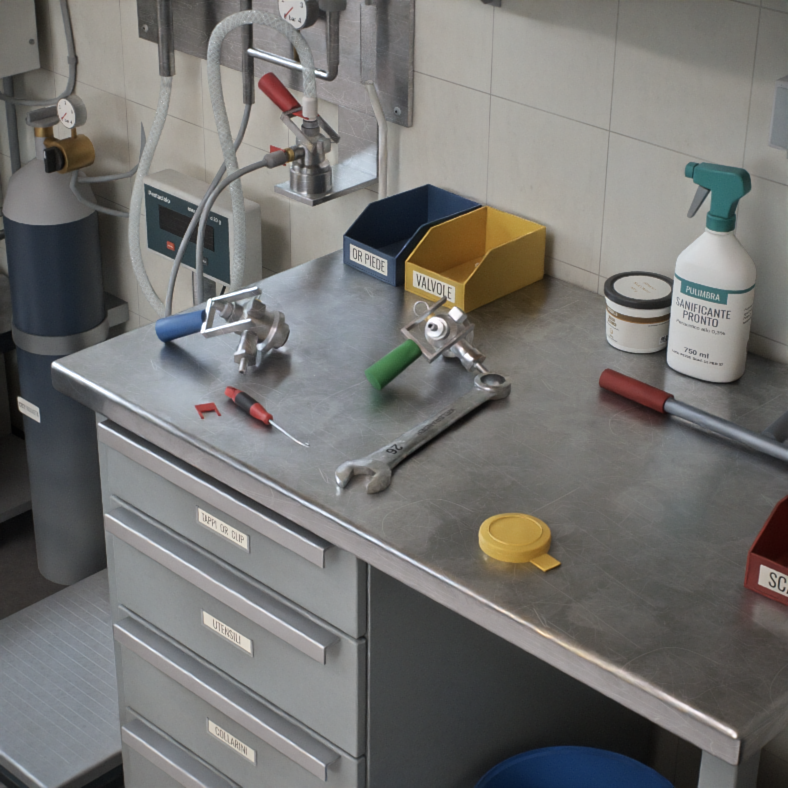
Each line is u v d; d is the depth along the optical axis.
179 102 2.815
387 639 1.936
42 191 2.885
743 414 2.013
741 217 2.111
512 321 2.224
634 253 2.249
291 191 2.474
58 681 2.831
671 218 2.187
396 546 1.762
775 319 2.126
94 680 2.835
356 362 2.118
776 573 1.669
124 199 3.015
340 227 2.638
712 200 2.005
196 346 2.151
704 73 2.079
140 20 2.795
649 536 1.782
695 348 2.071
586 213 2.284
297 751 2.008
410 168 2.488
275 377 2.081
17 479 3.373
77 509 3.157
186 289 2.974
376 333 2.188
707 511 1.826
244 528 1.979
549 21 2.220
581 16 2.181
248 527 1.972
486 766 2.188
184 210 2.689
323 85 2.541
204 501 2.018
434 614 1.987
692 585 1.705
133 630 2.202
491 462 1.910
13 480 3.369
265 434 1.959
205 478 1.968
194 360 2.117
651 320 2.121
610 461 1.915
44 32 3.016
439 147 2.433
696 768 2.487
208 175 2.825
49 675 2.845
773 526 1.705
